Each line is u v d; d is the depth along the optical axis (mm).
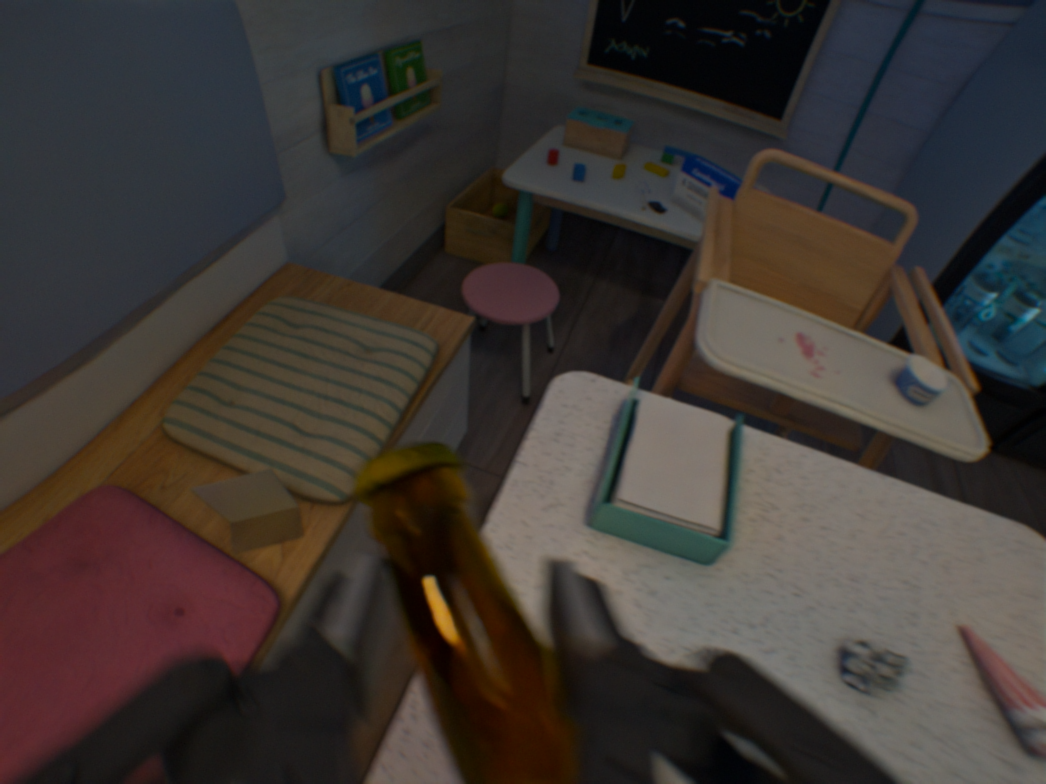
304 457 688
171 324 782
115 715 60
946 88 1403
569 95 1869
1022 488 1512
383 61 1102
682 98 1661
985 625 376
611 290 1888
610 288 1896
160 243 674
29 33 478
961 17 1286
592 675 80
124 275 631
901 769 295
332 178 1145
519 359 1577
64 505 611
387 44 1110
